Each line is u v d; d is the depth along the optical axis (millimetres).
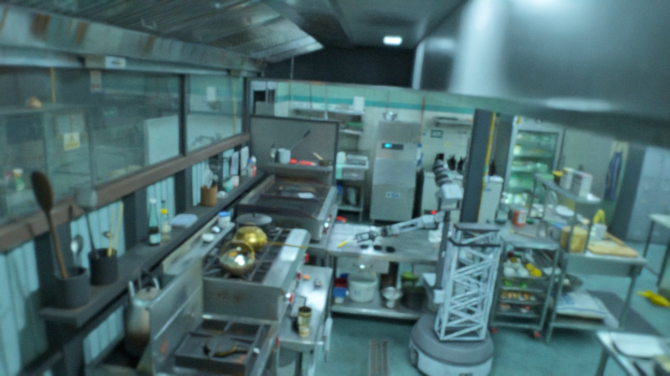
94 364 1811
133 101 6688
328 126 4675
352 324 3707
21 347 1783
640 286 4809
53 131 4988
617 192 6643
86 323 2170
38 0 1192
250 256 2441
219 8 1853
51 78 4740
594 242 3458
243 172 4477
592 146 5811
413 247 3680
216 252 2849
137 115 6847
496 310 3644
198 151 3433
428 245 3750
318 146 4737
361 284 3708
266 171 4861
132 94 6639
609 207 6710
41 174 1568
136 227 2524
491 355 3027
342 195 6813
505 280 3687
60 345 1932
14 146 4419
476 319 3097
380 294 3724
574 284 4147
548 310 3703
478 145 3981
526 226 3812
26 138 4577
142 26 1799
